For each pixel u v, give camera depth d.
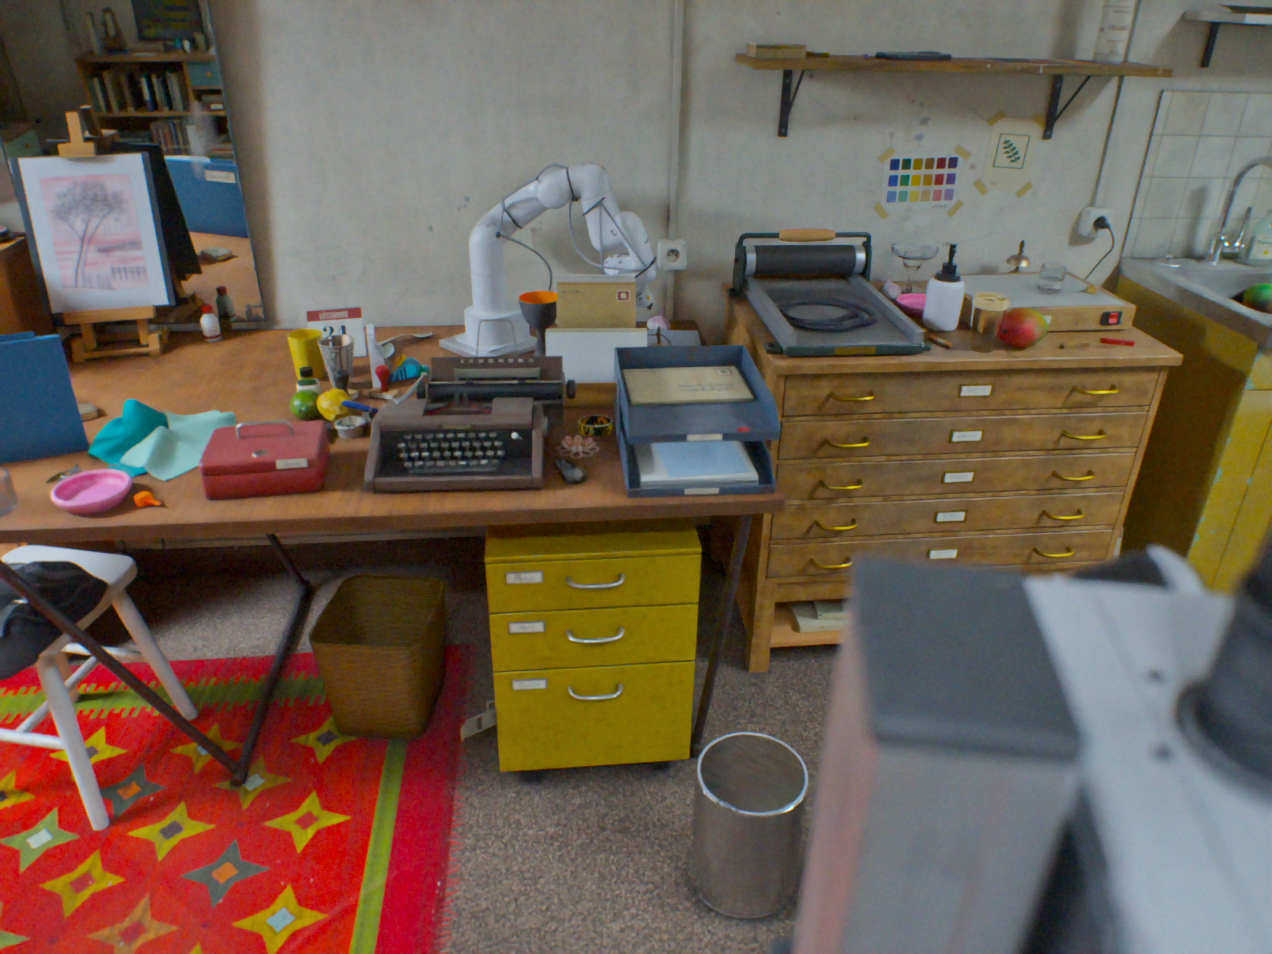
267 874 1.793
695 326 2.457
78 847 1.836
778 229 2.425
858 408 2.036
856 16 2.205
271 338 2.325
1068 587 0.564
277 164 2.218
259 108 2.157
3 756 2.046
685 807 1.966
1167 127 2.401
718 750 1.737
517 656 1.801
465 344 2.256
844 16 2.203
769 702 2.260
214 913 1.714
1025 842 0.410
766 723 2.195
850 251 2.316
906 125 2.337
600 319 1.961
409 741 2.118
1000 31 2.255
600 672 1.842
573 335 1.936
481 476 1.636
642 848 1.870
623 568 1.733
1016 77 2.310
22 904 1.718
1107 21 2.160
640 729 1.923
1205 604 0.549
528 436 1.714
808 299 2.217
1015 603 0.468
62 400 1.706
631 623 1.794
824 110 2.298
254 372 2.124
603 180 2.087
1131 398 2.100
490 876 1.805
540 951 1.665
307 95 2.156
